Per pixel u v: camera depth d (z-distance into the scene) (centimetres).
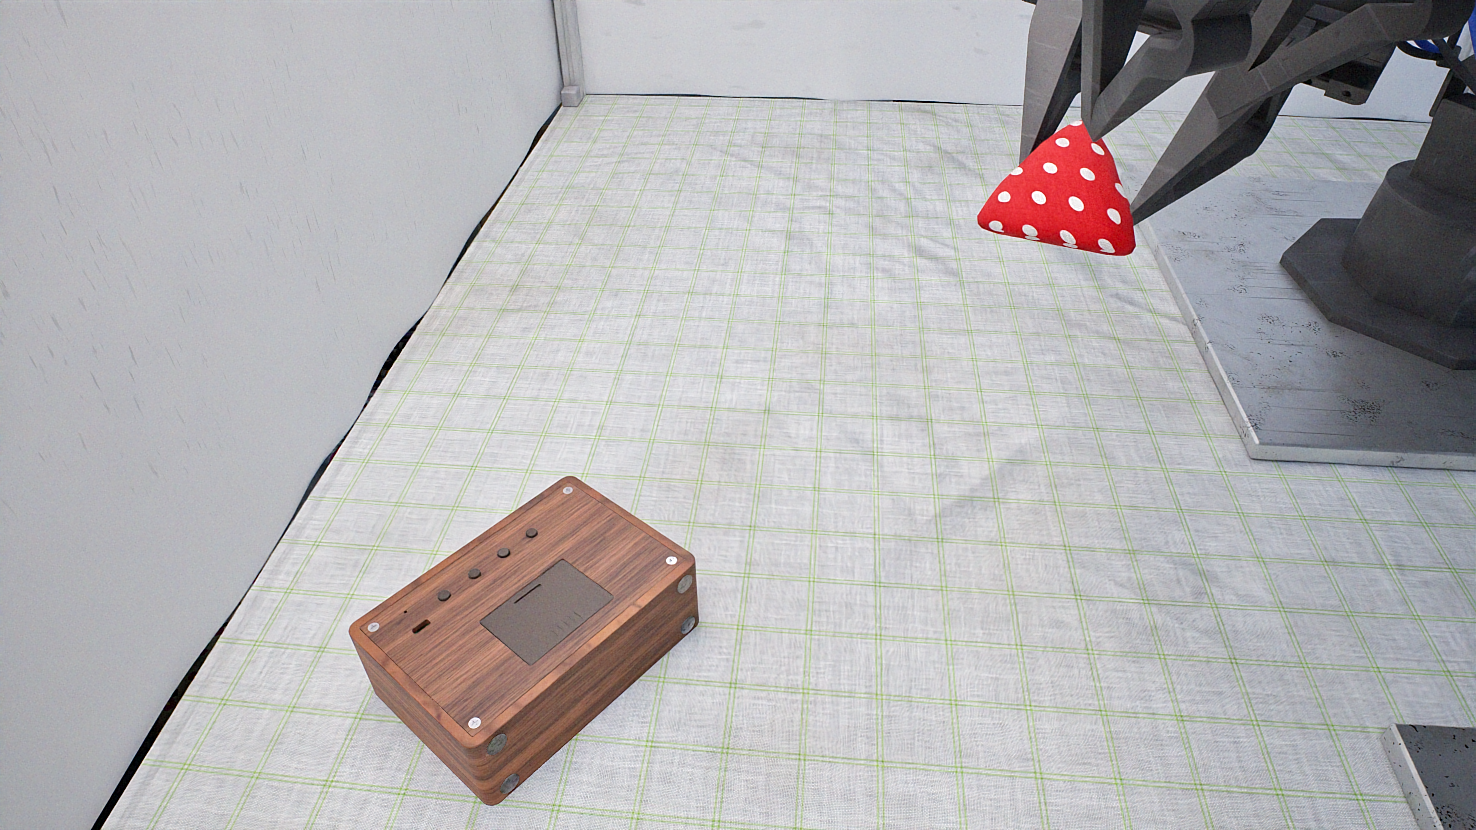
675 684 46.3
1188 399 63.1
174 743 43.9
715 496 56.6
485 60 82.7
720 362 67.2
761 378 65.6
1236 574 51.1
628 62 106.1
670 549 46.8
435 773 42.7
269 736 44.2
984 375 65.5
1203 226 78.9
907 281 75.3
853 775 42.4
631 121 102.0
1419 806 39.6
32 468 36.9
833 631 48.7
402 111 67.2
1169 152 34.3
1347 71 34.9
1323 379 62.2
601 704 44.8
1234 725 43.8
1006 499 56.0
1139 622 48.7
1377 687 45.2
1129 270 76.2
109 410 40.5
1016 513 55.0
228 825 40.8
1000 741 43.5
